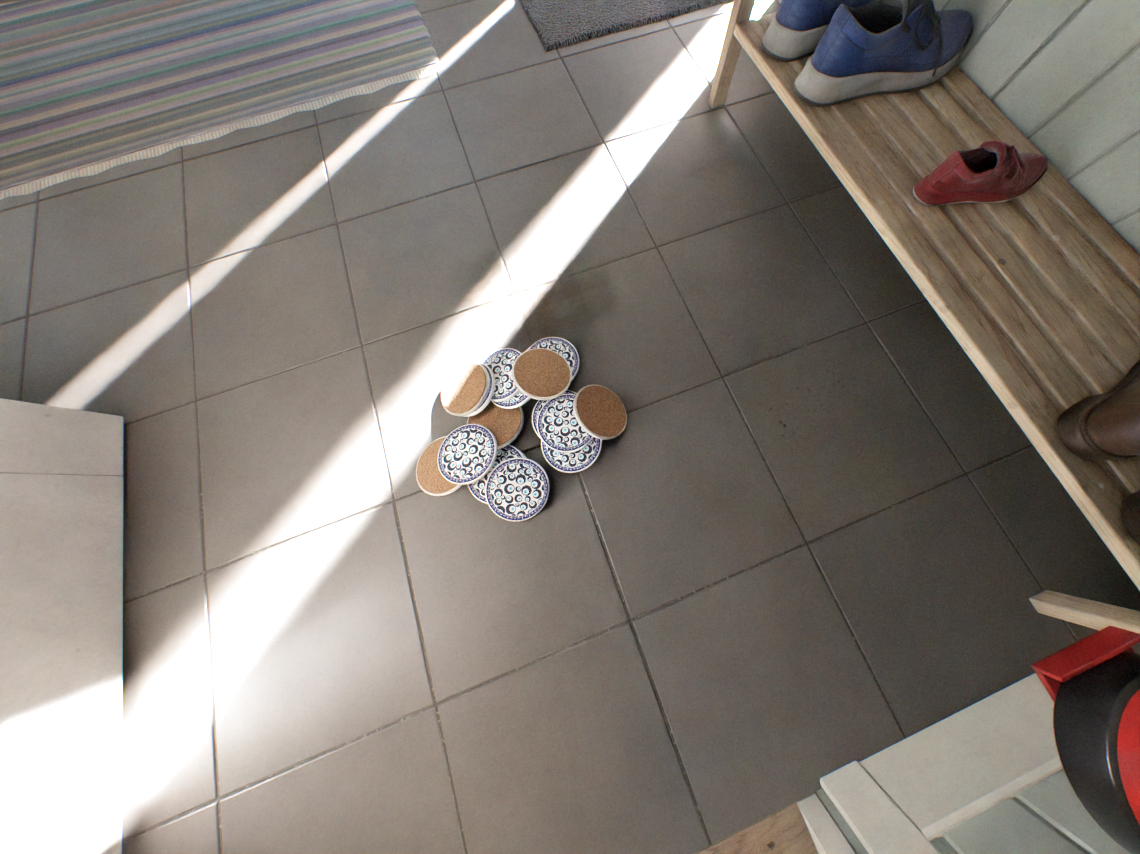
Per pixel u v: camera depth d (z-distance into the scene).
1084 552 0.490
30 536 0.420
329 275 0.628
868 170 0.504
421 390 0.566
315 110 0.742
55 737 0.388
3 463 0.420
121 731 0.433
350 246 0.645
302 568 0.495
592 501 0.515
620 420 0.528
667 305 0.605
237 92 0.751
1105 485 0.380
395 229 0.655
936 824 0.340
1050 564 0.486
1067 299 0.444
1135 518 0.358
